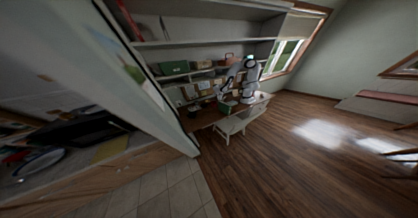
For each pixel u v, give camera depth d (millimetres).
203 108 1109
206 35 772
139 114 329
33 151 560
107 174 638
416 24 1072
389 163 882
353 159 943
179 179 948
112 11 477
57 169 472
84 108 640
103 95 238
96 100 239
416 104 1118
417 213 622
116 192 905
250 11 666
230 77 822
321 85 1986
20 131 627
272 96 1201
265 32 952
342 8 1385
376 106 1360
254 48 1116
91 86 215
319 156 1002
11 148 586
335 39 1565
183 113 1054
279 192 784
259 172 928
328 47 1665
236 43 886
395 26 1162
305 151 1066
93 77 206
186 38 720
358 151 1006
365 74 1495
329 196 733
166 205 785
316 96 2140
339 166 903
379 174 819
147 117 355
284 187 808
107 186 753
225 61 840
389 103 1261
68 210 730
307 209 686
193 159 1121
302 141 1182
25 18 131
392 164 873
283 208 703
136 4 445
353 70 1569
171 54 748
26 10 127
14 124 570
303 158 1001
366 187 756
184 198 813
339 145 1086
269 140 1246
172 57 766
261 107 1377
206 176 944
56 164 499
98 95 233
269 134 1335
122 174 732
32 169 473
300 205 707
